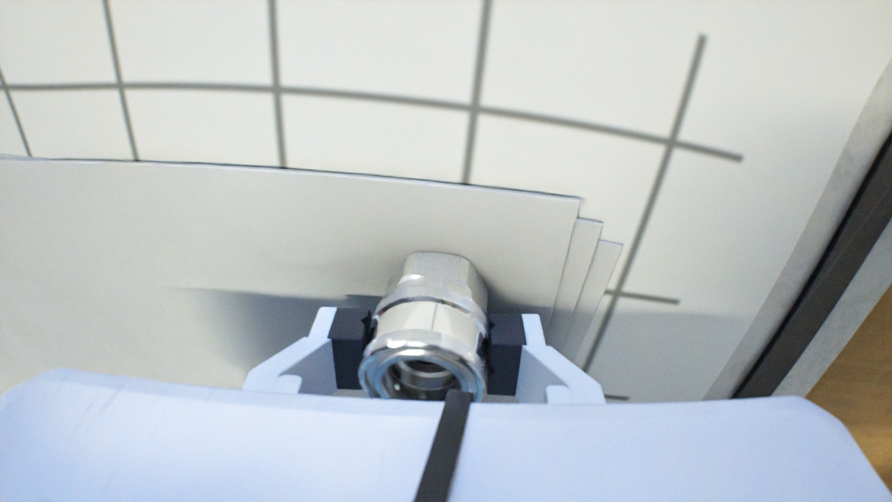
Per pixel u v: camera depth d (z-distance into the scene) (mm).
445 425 97
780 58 103
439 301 132
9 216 161
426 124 129
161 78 127
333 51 119
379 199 140
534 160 132
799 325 152
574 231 141
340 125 132
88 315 192
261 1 112
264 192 143
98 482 82
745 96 111
